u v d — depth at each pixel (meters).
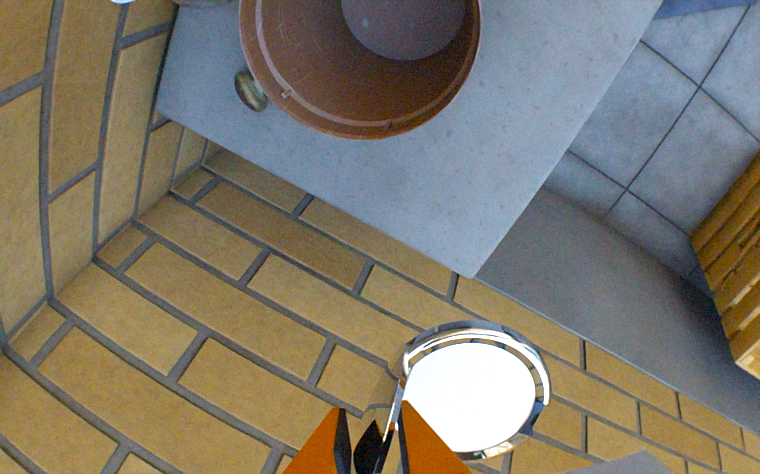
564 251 0.904
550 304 0.756
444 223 0.423
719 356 0.902
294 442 0.427
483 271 0.744
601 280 0.889
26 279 0.349
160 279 0.492
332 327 0.548
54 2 0.232
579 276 0.861
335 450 0.133
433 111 0.255
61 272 0.407
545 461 0.522
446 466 0.115
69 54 0.275
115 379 0.390
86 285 0.442
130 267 0.484
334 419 0.154
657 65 0.871
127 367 0.404
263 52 0.270
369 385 0.511
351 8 0.340
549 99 0.343
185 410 0.402
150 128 0.462
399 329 0.588
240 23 0.248
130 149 0.436
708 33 0.793
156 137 0.479
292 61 0.289
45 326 0.388
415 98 0.286
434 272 0.693
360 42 0.353
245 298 0.525
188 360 0.444
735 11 0.742
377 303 0.606
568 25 0.309
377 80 0.324
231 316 0.500
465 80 0.236
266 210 0.642
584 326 0.753
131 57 0.353
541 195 1.042
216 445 0.392
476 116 0.366
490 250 0.426
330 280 0.604
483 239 0.421
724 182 0.949
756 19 0.730
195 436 0.389
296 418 0.446
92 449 0.333
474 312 0.671
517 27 0.321
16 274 0.330
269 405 0.444
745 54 0.782
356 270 0.631
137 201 0.517
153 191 0.541
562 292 0.797
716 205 0.981
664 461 0.594
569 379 0.646
